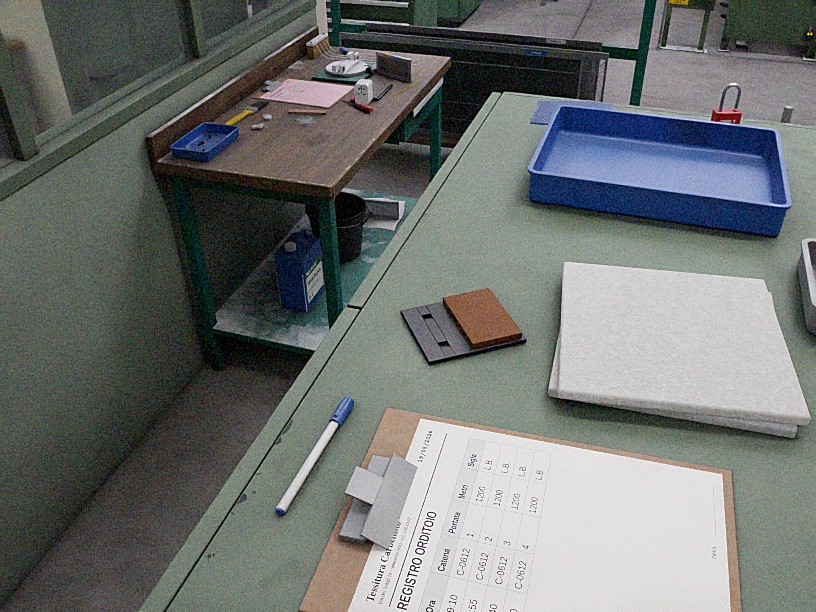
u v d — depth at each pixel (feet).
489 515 2.037
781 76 17.270
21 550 6.615
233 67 8.559
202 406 8.547
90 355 7.079
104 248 7.001
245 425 8.293
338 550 1.953
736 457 2.204
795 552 1.931
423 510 2.054
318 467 2.200
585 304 2.706
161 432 8.218
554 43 12.200
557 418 2.350
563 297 2.746
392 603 1.825
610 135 4.049
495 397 2.432
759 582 1.862
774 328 2.576
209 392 8.737
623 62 18.122
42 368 6.492
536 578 1.875
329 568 1.909
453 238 3.244
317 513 2.064
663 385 2.350
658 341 2.528
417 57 9.869
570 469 2.165
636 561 1.909
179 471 7.758
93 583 6.681
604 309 2.680
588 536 1.975
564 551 1.938
